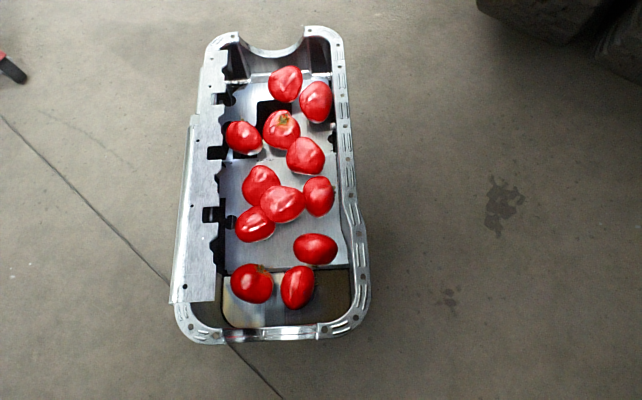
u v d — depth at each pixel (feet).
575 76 2.788
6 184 2.692
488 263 2.293
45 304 2.342
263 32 3.125
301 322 2.073
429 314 2.198
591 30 2.947
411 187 2.515
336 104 2.059
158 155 2.718
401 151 2.624
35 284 2.395
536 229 2.359
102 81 3.014
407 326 2.179
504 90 2.774
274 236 2.223
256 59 2.432
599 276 2.229
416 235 2.385
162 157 2.710
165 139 2.768
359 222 1.786
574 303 2.178
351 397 2.053
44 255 2.468
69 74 3.061
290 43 3.063
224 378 2.124
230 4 3.272
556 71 2.815
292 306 1.913
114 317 2.288
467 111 2.721
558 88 2.755
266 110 2.814
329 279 2.160
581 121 2.639
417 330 2.168
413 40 3.005
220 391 2.100
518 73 2.826
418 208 2.455
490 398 2.016
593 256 2.276
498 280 2.251
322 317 2.080
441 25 3.050
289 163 2.181
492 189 2.478
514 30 2.989
